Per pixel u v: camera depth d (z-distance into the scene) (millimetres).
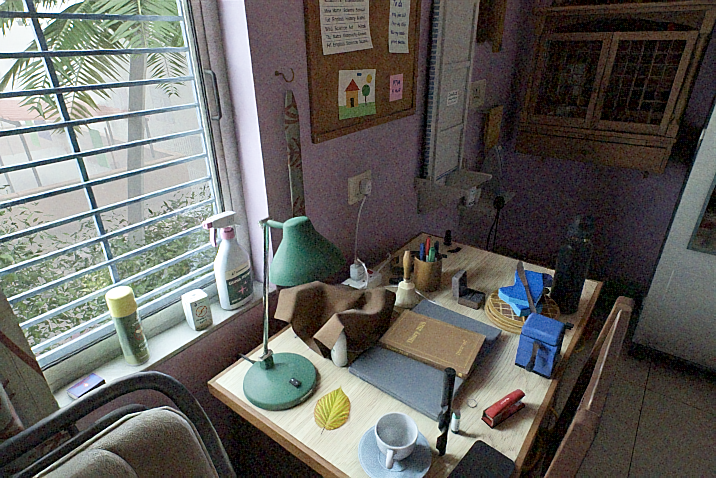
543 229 2558
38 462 538
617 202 2274
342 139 1236
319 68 1074
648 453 1553
